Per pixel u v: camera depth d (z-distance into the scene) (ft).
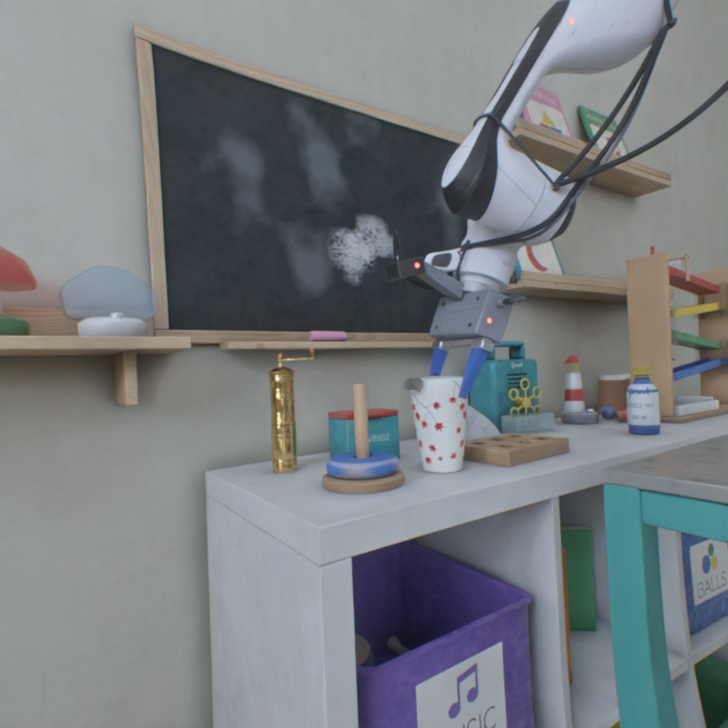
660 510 1.691
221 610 2.468
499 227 2.168
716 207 6.490
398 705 1.852
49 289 2.340
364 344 3.107
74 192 2.406
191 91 2.690
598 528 3.326
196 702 2.685
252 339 2.829
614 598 1.826
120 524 2.488
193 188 2.683
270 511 1.906
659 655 1.781
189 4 2.740
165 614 2.601
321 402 3.144
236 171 2.821
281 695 1.874
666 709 1.779
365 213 3.322
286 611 1.810
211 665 2.731
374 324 3.347
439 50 3.786
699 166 6.226
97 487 2.434
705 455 2.025
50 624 2.328
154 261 2.544
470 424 3.296
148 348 2.120
